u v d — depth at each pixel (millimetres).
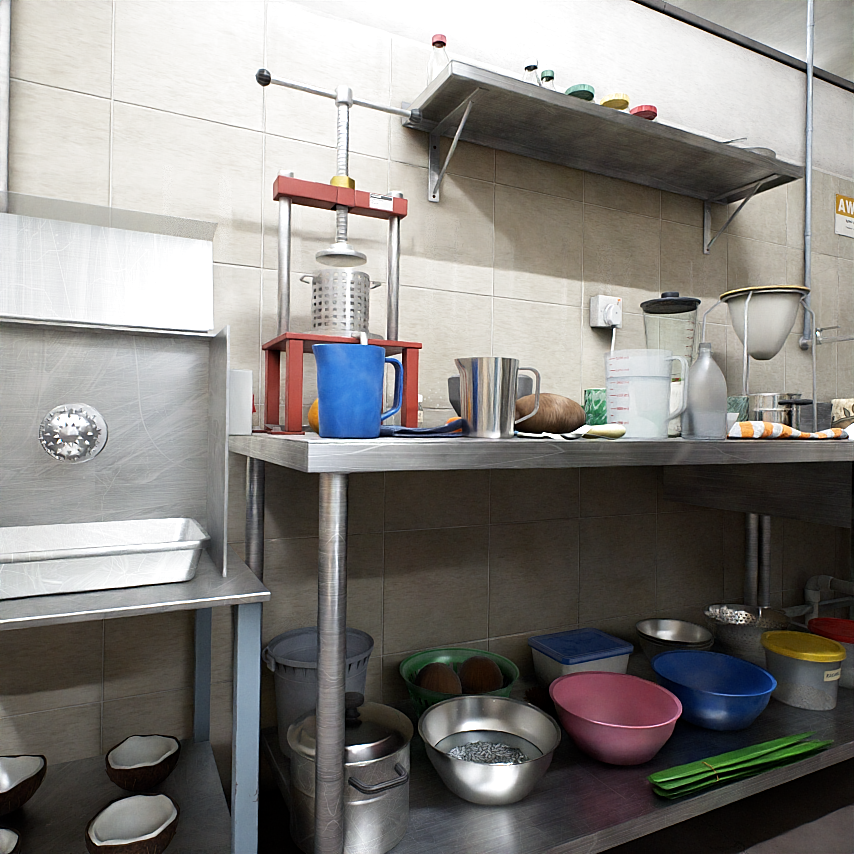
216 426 971
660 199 1902
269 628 1380
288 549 1398
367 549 1482
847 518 1299
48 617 700
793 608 2113
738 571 2059
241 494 1352
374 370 874
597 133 1596
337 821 806
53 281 918
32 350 952
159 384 1031
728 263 2035
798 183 2193
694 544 1968
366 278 1230
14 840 846
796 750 1220
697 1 3167
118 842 841
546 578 1714
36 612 710
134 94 1258
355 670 1208
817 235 2241
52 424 871
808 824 1292
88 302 934
